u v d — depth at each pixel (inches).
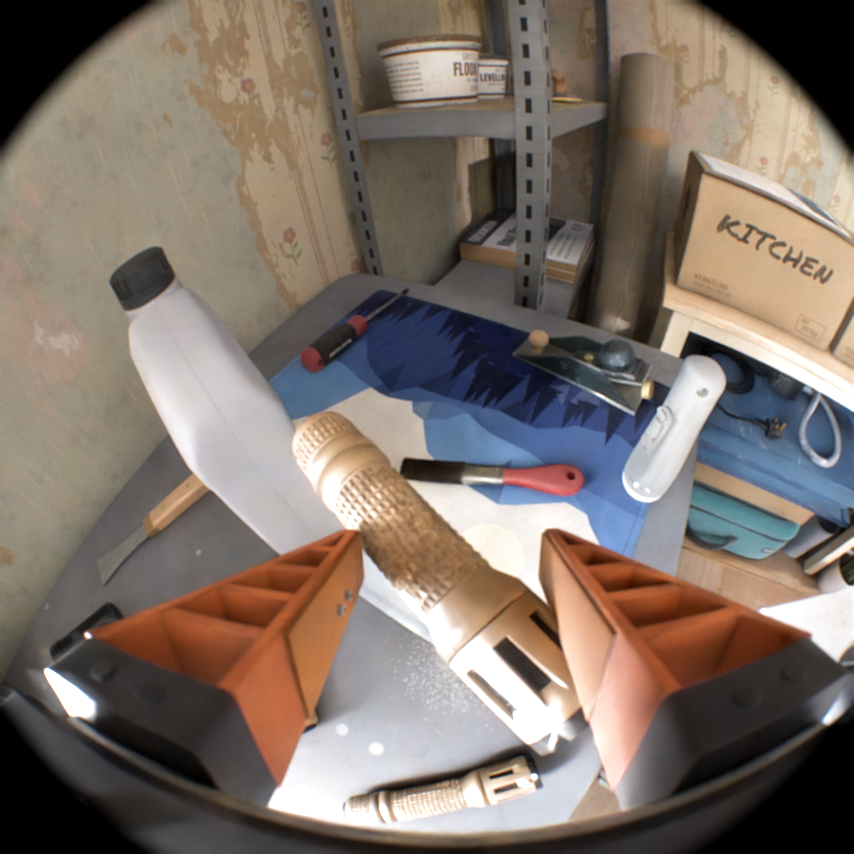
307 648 2.53
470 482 13.82
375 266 27.20
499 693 3.25
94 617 9.49
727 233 18.90
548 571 3.93
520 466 14.40
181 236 15.34
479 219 43.65
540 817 6.64
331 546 3.92
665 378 16.54
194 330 7.03
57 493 13.02
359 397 17.58
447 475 13.85
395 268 32.97
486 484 13.77
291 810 7.16
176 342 6.82
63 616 11.14
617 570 3.06
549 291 33.67
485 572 3.96
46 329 10.67
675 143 27.77
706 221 19.35
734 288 21.37
